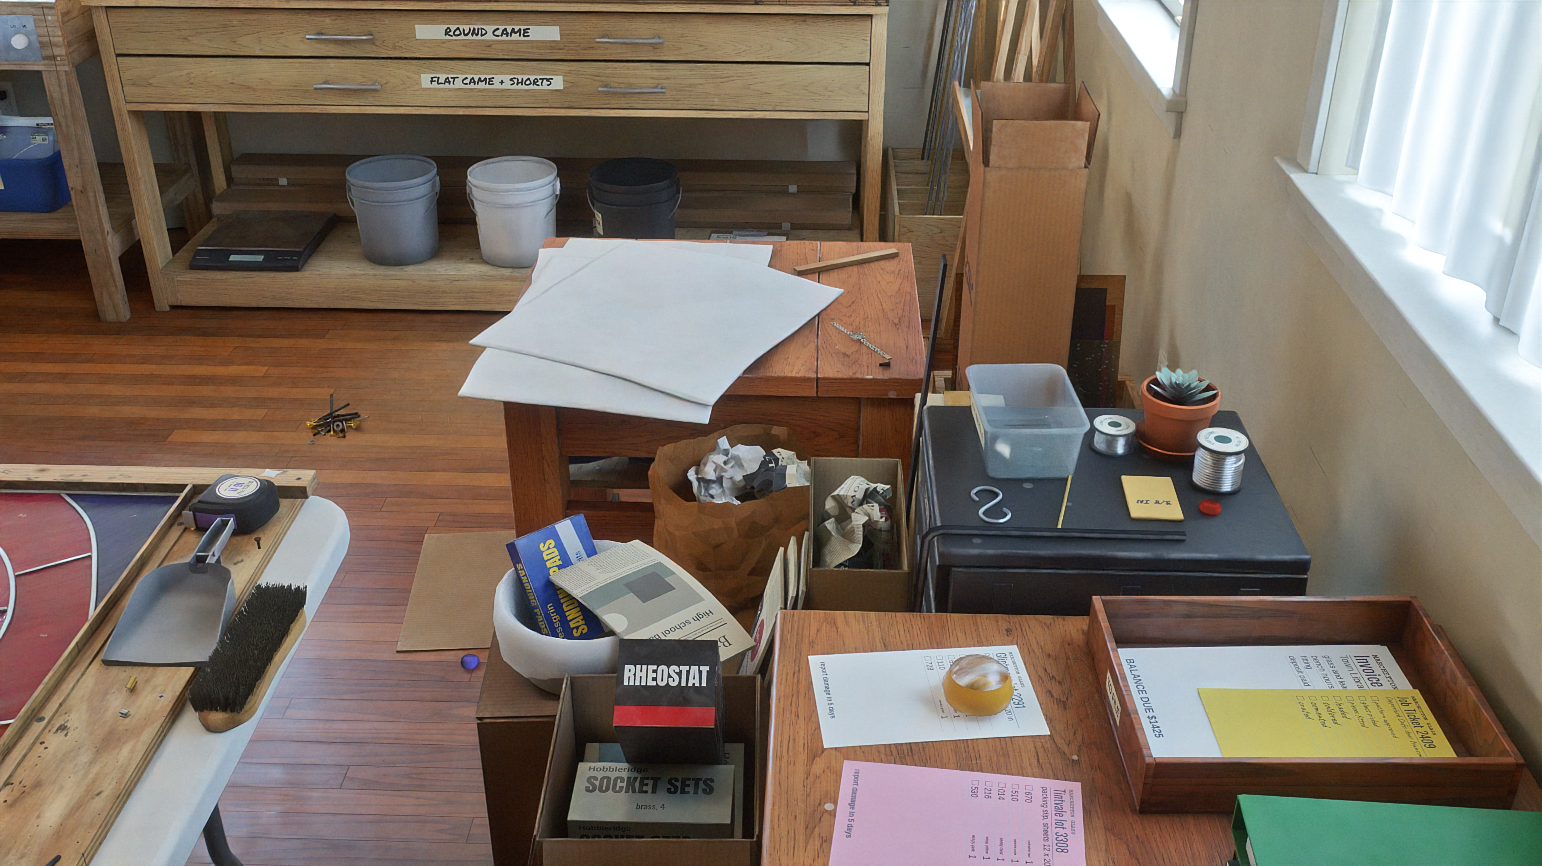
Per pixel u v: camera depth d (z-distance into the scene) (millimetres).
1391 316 1663
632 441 2532
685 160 4458
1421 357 1578
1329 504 1968
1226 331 2481
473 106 3804
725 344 2468
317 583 1672
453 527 3133
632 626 1974
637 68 3732
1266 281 2264
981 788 1341
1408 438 1709
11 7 3629
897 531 2141
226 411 3585
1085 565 1563
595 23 3682
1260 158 2306
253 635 1510
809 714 1432
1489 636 1495
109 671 1489
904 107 4404
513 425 2511
